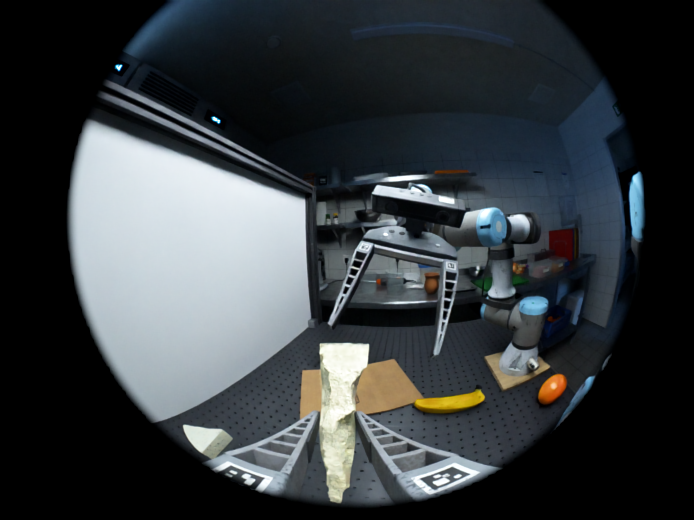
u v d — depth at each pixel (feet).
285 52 2.785
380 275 5.356
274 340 1.646
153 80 0.685
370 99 4.930
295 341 1.947
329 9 1.769
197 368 0.644
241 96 3.897
